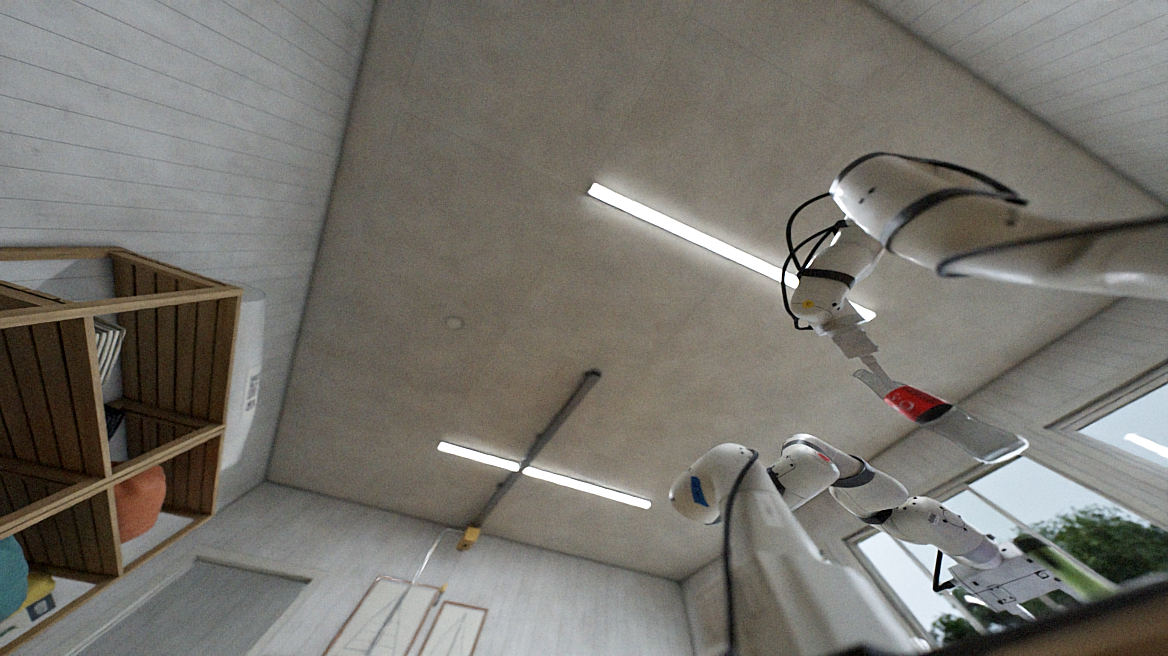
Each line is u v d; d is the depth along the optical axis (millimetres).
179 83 1191
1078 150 1863
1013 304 2320
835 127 1827
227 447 1967
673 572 4131
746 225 2088
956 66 1692
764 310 2372
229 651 2993
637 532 3725
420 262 2237
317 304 2402
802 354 2547
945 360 2554
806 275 513
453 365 2647
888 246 328
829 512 3141
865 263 482
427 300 2373
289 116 1574
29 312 883
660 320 2423
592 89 1761
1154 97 1458
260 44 1325
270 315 2183
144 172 1248
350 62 1674
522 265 2237
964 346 2491
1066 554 1905
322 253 2217
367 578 2966
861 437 2962
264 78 1402
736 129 1839
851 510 579
